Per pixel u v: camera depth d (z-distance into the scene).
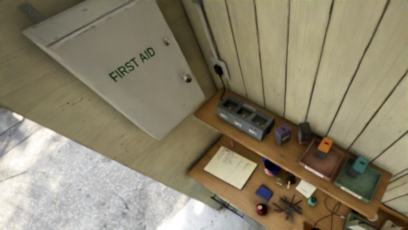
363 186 0.694
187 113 0.740
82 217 1.831
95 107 0.556
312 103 0.652
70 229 1.783
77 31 0.386
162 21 0.499
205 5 0.565
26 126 2.267
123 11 0.423
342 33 0.416
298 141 0.777
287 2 0.428
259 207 0.895
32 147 2.147
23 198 1.900
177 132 0.882
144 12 0.456
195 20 0.641
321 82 0.558
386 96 0.479
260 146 0.763
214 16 0.581
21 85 0.417
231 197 1.020
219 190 1.035
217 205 1.791
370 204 0.670
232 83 0.835
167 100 0.634
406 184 0.728
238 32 0.579
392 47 0.385
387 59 0.408
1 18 0.356
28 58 0.407
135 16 0.445
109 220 1.824
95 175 2.017
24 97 0.430
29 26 0.387
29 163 2.063
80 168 2.048
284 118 0.826
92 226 1.798
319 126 0.736
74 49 0.388
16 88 0.413
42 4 0.387
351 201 0.673
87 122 0.558
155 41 0.510
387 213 0.997
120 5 0.426
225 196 1.022
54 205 1.876
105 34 0.416
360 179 0.705
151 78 0.551
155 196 1.931
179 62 0.601
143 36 0.480
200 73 0.821
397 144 0.589
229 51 0.673
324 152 0.682
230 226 1.814
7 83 0.400
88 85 0.492
